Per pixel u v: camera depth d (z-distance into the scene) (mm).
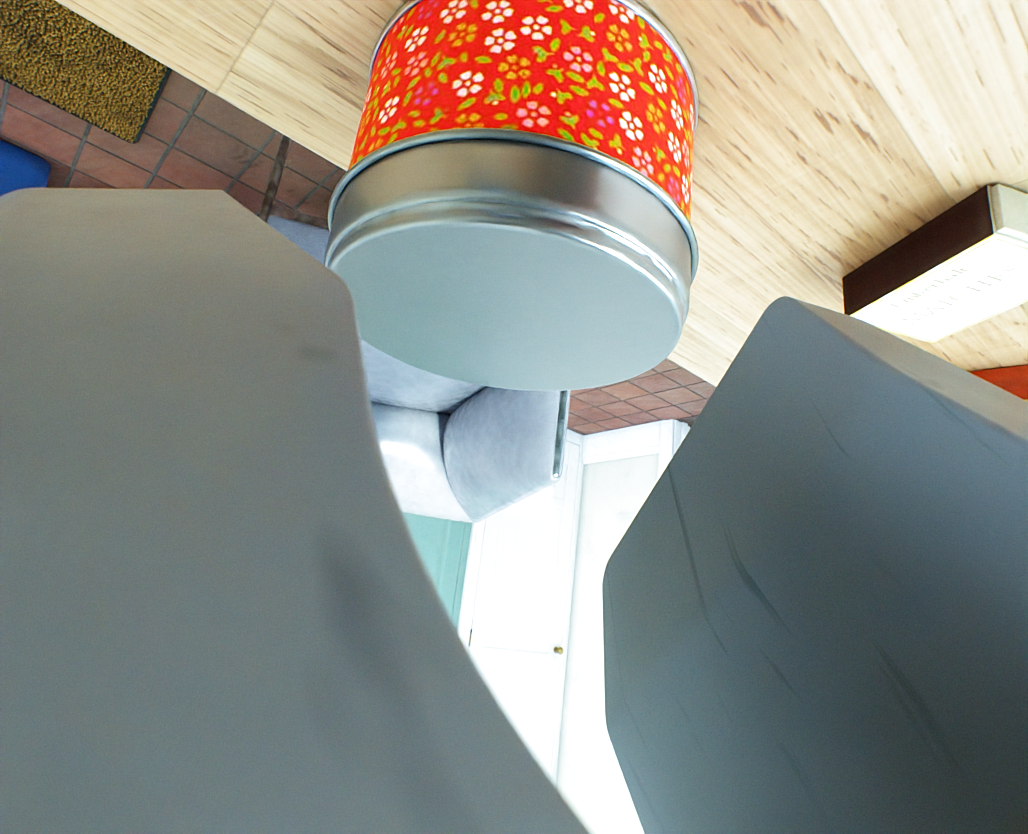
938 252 179
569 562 3187
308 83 162
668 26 137
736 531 79
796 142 163
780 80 146
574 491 3294
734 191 183
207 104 1432
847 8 129
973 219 171
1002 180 167
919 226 188
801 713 70
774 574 73
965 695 55
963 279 183
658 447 3028
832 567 66
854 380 65
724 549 81
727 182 179
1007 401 63
